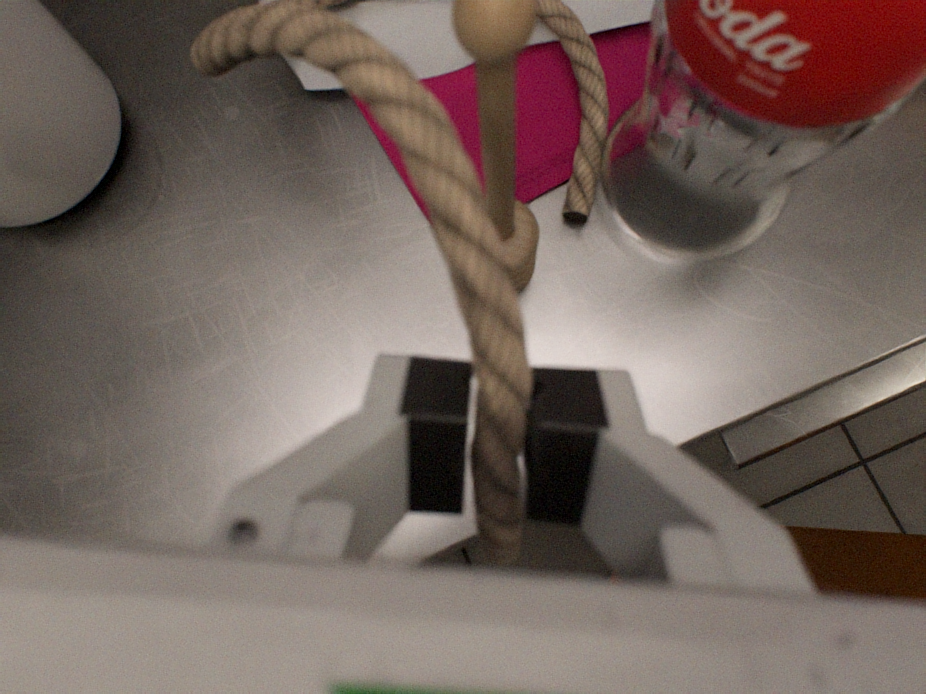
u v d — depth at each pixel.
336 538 0.067
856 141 0.202
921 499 0.985
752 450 0.269
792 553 0.068
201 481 0.192
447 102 0.211
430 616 0.051
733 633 0.051
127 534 0.190
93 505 0.192
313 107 0.217
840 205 0.198
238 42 0.115
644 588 0.055
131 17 0.229
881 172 0.199
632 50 0.211
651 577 0.071
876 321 0.190
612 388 0.094
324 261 0.205
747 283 0.195
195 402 0.197
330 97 0.217
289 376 0.197
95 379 0.201
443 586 0.054
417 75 0.213
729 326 0.192
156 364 0.201
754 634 0.051
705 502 0.074
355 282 0.202
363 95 0.092
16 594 0.051
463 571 0.056
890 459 1.000
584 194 0.194
